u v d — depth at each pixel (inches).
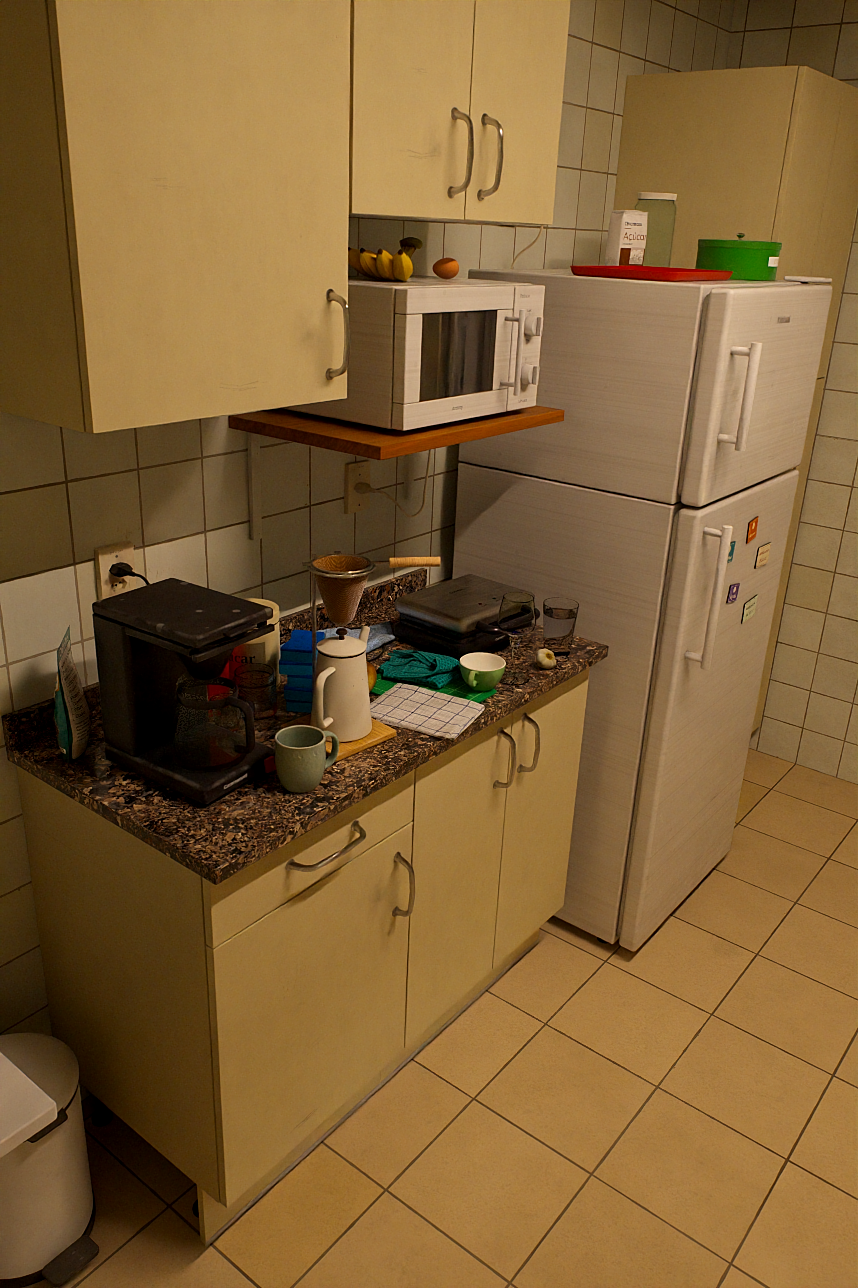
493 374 79.00
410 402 71.83
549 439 93.13
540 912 99.61
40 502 67.53
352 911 72.88
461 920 86.72
